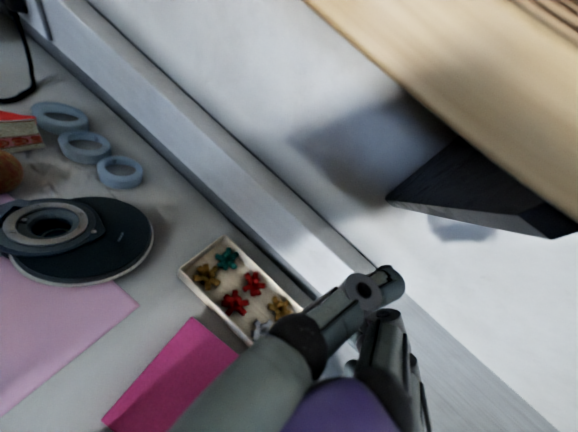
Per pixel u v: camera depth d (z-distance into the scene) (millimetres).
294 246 400
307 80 308
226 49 346
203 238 486
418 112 263
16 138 402
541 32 51
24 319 306
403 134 281
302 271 422
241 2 305
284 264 526
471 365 396
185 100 409
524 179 63
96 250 348
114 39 412
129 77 407
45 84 527
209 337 364
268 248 527
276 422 52
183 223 483
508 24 53
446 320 378
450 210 149
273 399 55
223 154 381
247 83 355
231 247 491
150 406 293
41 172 414
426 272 354
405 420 60
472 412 446
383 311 107
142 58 420
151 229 410
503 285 308
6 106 458
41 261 314
